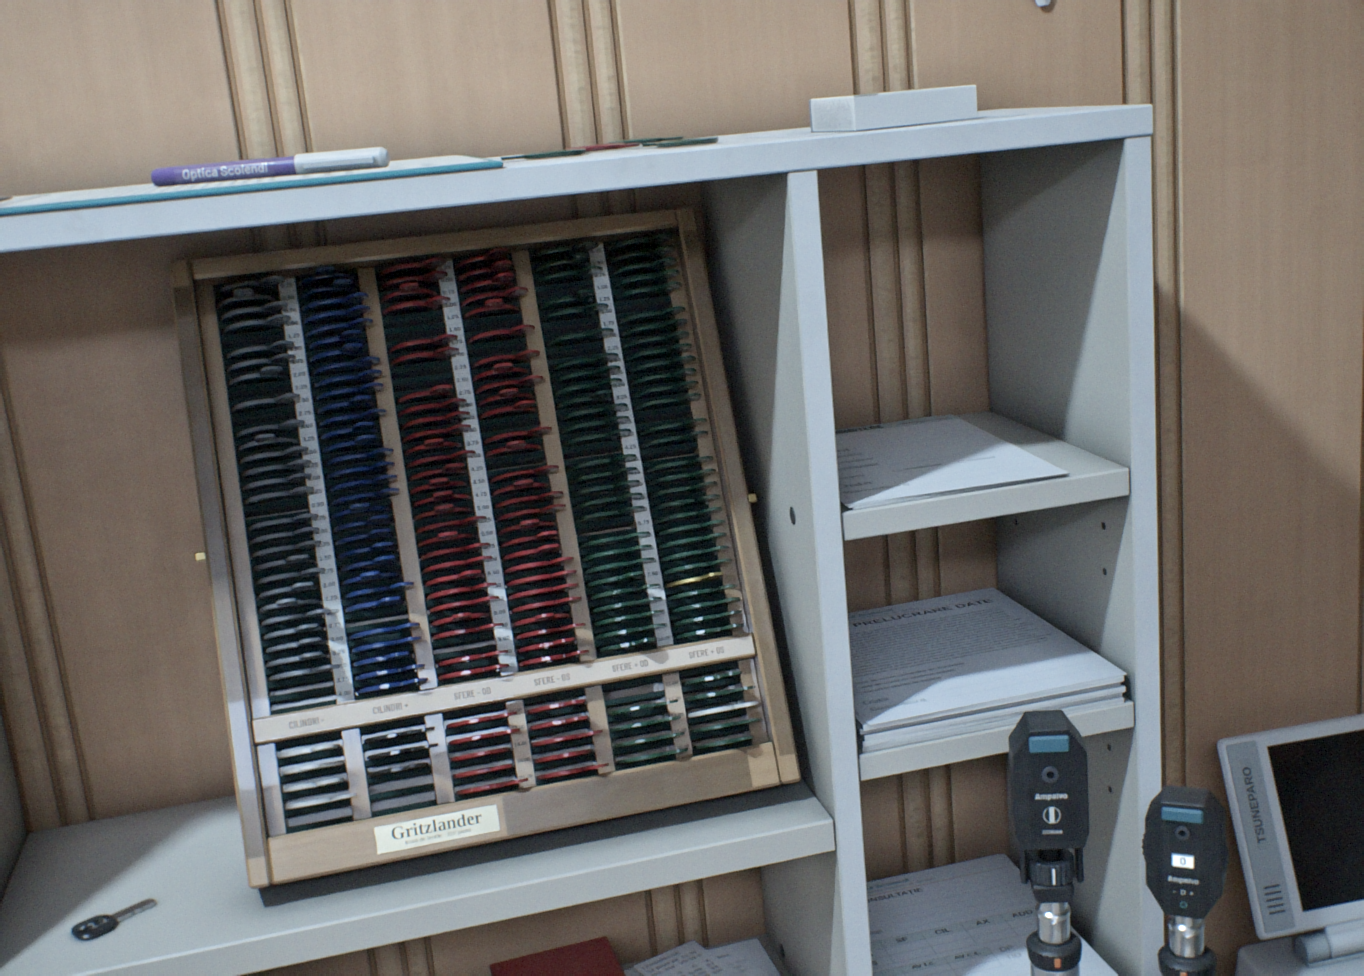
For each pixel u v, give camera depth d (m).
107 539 1.048
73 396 1.022
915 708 0.993
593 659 1.004
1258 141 1.207
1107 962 1.122
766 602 1.018
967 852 1.281
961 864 1.254
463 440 1.015
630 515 1.042
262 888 0.958
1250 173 1.211
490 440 1.009
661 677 1.011
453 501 1.027
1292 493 1.287
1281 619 1.312
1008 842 1.290
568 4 1.049
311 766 0.928
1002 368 1.152
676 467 1.058
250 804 0.929
